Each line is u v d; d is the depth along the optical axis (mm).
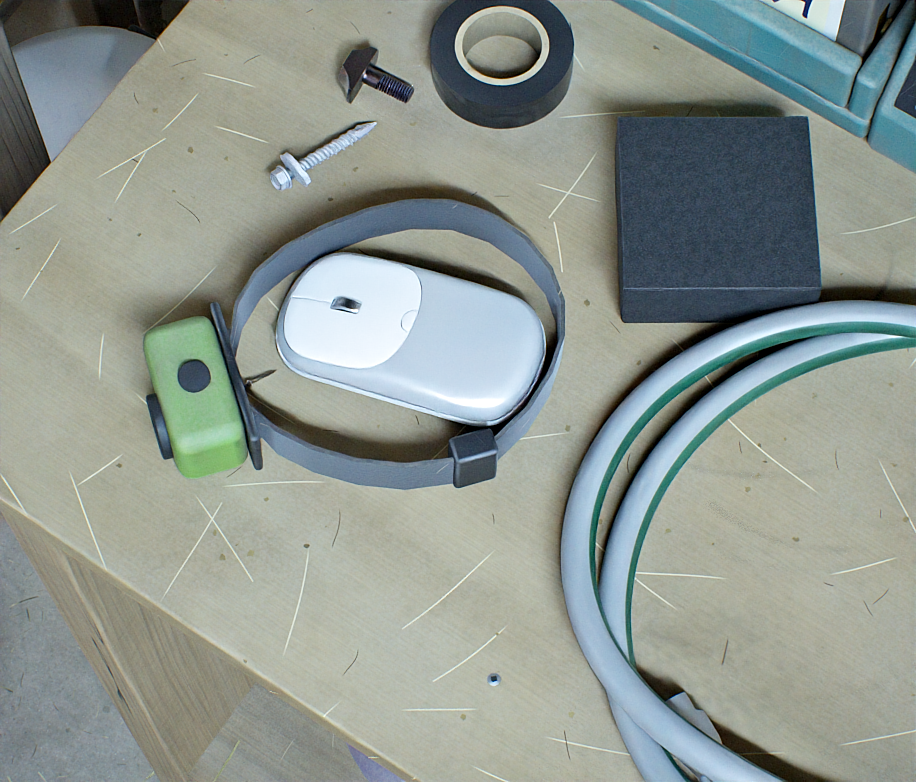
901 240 927
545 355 909
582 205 938
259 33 979
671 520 877
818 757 835
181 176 949
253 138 956
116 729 1751
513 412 884
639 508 864
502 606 864
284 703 1531
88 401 906
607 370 905
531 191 941
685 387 891
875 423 892
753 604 862
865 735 838
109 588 1179
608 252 928
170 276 929
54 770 1738
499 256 929
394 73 968
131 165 952
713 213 899
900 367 902
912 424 891
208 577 873
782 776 832
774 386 891
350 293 901
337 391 905
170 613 867
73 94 1580
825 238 928
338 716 847
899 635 854
